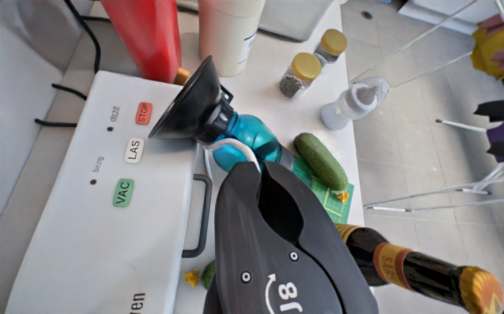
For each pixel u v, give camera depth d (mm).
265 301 68
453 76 2196
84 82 326
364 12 2146
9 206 259
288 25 427
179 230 227
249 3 257
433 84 2074
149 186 232
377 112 1761
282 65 444
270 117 396
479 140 1980
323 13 399
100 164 225
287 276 76
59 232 200
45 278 188
